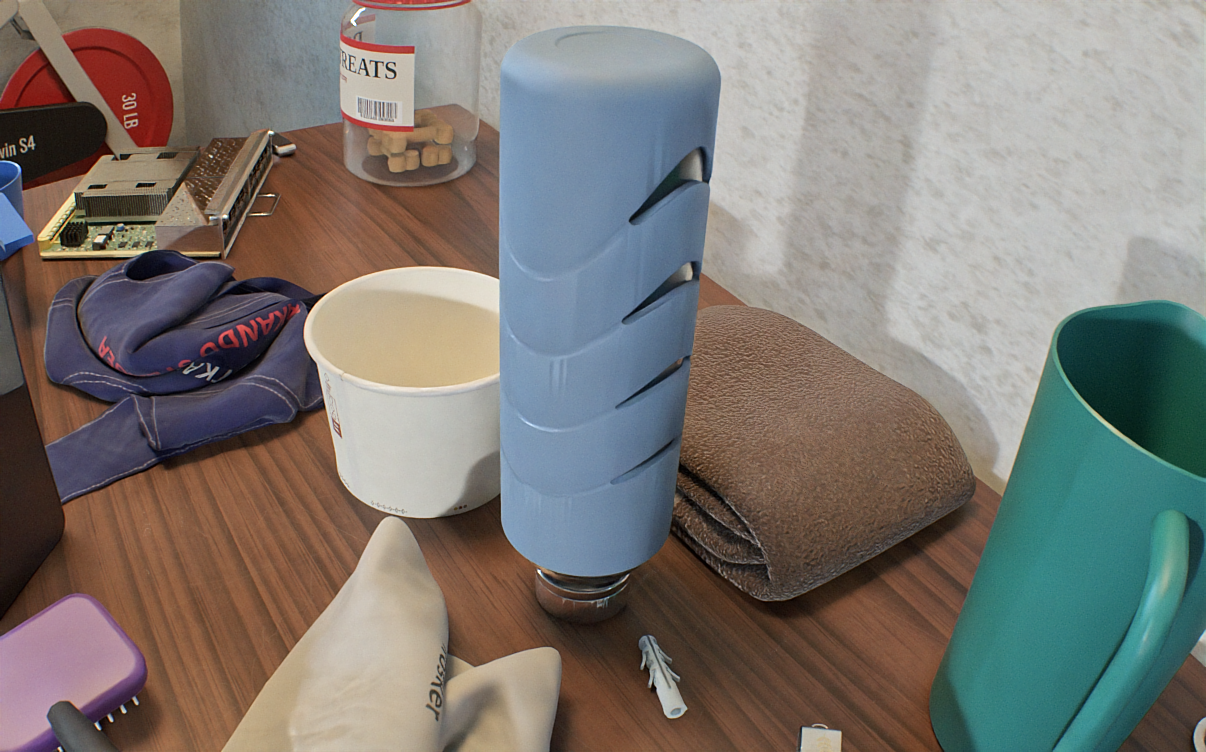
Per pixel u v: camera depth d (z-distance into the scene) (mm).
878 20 547
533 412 368
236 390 525
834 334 653
